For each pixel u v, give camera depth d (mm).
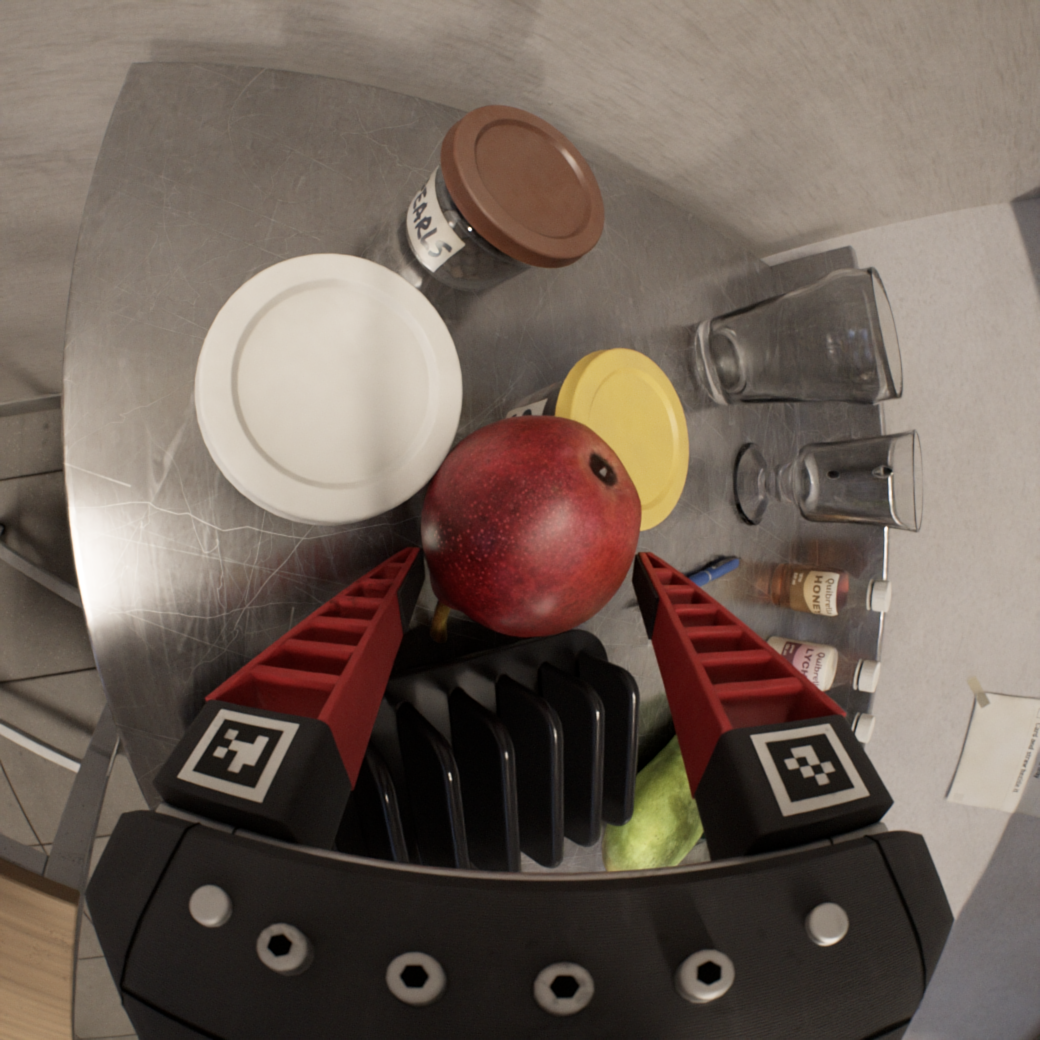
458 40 168
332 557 177
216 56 134
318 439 117
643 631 290
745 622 379
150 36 100
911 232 319
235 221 144
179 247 132
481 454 125
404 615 127
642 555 145
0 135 96
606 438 181
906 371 365
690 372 320
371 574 131
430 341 133
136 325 126
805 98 193
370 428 126
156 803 128
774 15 129
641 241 290
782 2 118
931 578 368
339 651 96
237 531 154
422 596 200
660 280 301
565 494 114
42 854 135
